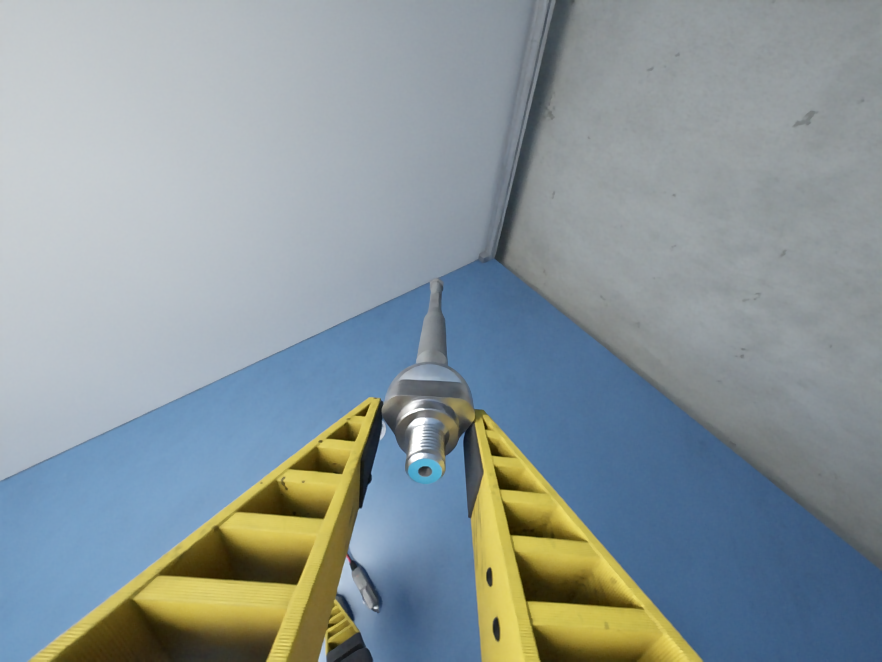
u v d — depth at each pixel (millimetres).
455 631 489
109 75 343
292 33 409
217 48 378
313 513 74
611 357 841
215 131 429
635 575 545
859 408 572
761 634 505
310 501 72
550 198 910
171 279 525
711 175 589
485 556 70
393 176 648
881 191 445
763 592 539
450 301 943
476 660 470
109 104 357
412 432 92
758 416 722
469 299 952
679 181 635
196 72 381
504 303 949
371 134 561
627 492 630
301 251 638
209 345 659
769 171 525
